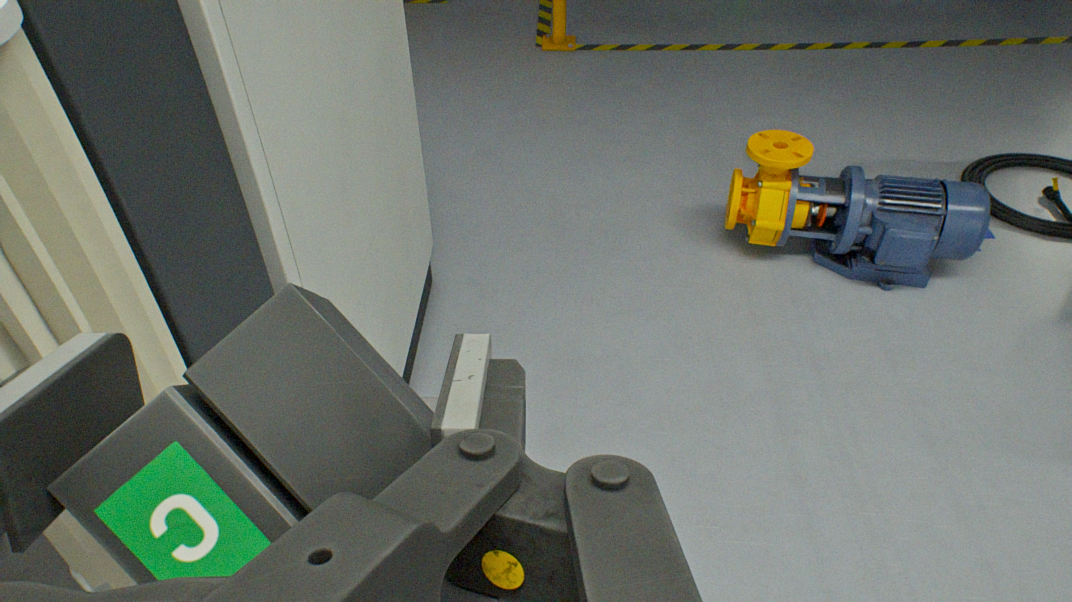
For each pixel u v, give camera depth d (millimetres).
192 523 128
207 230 633
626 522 92
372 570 78
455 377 128
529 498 104
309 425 131
